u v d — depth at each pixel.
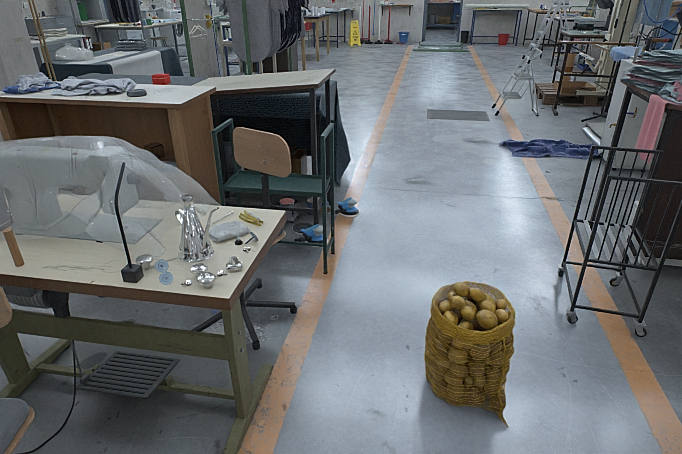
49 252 1.480
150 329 1.645
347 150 4.104
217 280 1.336
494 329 1.713
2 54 3.570
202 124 2.720
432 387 1.934
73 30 8.835
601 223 2.489
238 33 4.265
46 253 1.475
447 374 1.825
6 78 3.634
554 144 4.817
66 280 1.341
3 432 1.237
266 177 2.268
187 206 1.381
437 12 16.437
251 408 1.814
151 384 1.851
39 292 1.609
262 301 2.395
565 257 2.630
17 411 1.297
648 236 2.575
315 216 3.144
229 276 1.354
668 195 2.456
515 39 12.577
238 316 1.614
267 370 2.018
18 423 1.280
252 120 4.146
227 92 2.828
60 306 1.664
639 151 2.282
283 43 4.706
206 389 1.900
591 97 6.288
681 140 2.324
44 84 2.700
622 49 4.665
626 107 2.820
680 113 2.264
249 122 4.163
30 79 2.621
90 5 9.478
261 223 1.649
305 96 3.349
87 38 9.377
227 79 3.201
